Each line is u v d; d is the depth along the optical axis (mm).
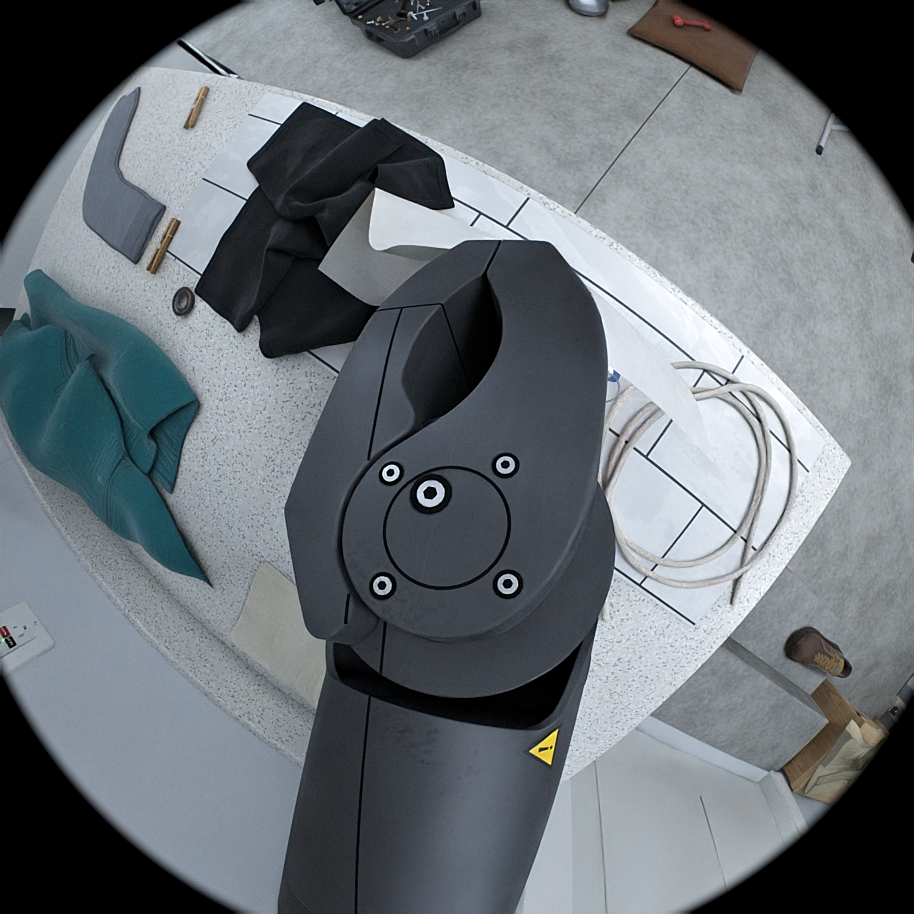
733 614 390
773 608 1077
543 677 126
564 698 85
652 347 238
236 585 467
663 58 987
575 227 355
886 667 1193
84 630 355
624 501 387
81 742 244
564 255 361
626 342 199
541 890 366
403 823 66
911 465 1074
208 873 218
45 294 406
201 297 416
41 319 442
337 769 76
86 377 399
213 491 451
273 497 440
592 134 1102
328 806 72
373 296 353
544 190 1162
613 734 431
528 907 332
